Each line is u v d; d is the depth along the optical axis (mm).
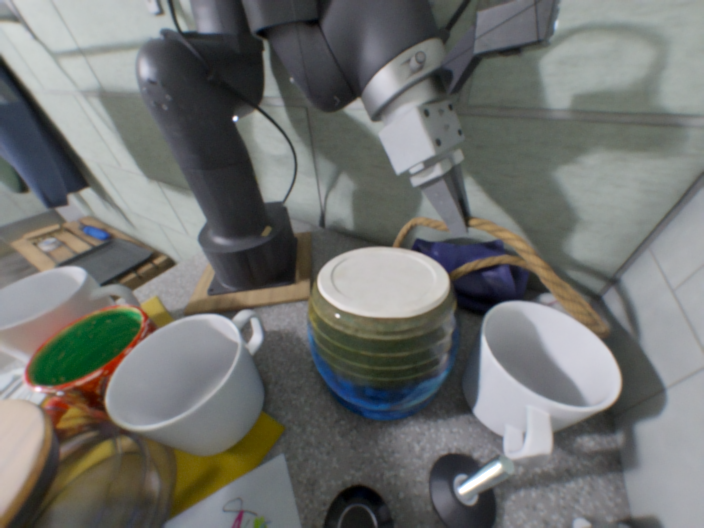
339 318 177
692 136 209
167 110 231
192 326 221
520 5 143
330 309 184
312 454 219
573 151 252
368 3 173
